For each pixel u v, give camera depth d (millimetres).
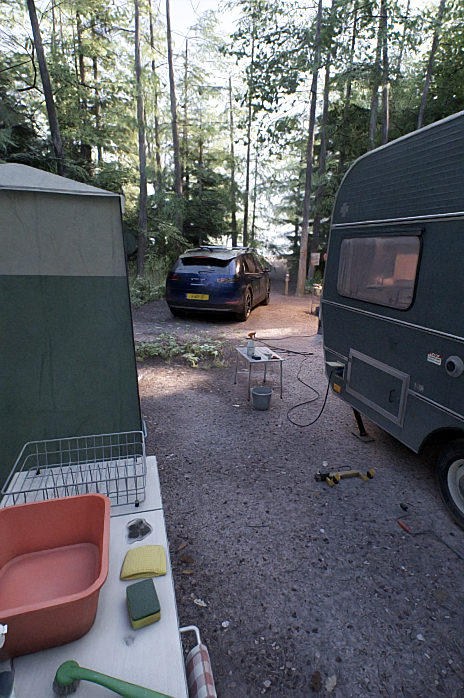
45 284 1525
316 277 17026
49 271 1514
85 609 838
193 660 861
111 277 1578
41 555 1083
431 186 2430
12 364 1565
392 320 2815
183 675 801
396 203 2740
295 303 12107
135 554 1075
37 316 1553
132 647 851
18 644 812
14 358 1564
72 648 848
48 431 1657
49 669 808
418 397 2593
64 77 9144
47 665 815
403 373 2727
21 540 1076
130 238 1644
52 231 1487
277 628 1748
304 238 13416
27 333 1555
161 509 1284
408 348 2674
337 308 3550
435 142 2391
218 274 8067
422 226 2484
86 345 1606
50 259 1509
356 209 3207
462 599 1931
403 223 2670
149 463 1549
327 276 3704
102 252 1553
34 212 1460
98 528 1111
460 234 2235
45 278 1516
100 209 1521
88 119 14361
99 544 1099
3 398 1573
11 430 1615
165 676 798
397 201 2730
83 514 1117
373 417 3090
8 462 1638
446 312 2349
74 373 1624
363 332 3173
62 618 820
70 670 771
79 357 1612
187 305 8312
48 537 1096
